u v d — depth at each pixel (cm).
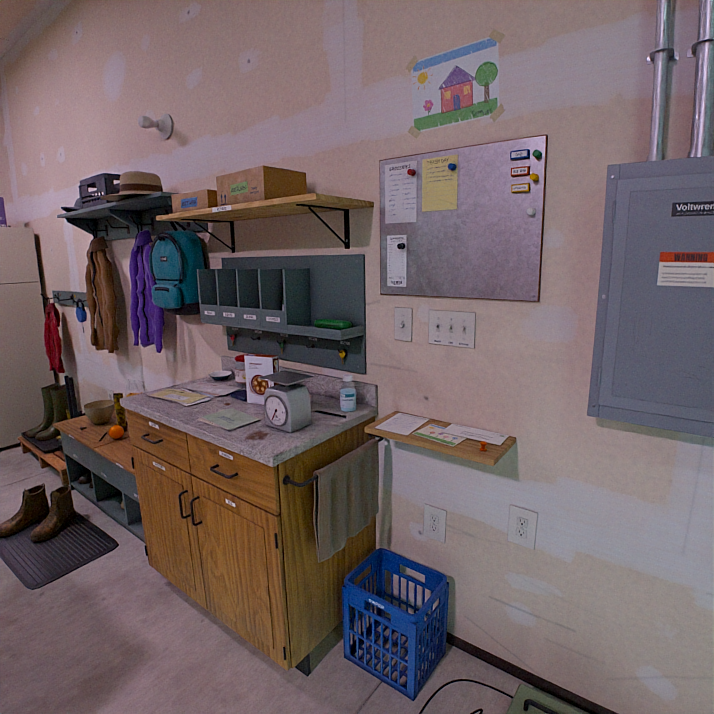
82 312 294.4
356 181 155.8
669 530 114.4
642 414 105.7
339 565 160.4
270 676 152.8
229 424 148.6
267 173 147.6
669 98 98.9
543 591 139.2
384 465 170.1
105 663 156.5
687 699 117.2
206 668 155.7
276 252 185.7
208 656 160.9
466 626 159.7
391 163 144.9
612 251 103.4
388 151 146.1
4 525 230.8
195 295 208.9
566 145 114.2
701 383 96.7
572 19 107.6
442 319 144.3
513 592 145.8
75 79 269.4
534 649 144.4
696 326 95.6
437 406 151.6
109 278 261.0
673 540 114.1
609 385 108.8
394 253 149.9
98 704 140.5
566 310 121.5
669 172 94.1
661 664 120.4
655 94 96.4
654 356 101.7
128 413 180.5
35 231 350.5
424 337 150.1
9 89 342.3
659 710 122.4
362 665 155.1
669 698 120.2
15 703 138.8
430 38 130.7
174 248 202.7
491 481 144.1
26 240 338.0
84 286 307.7
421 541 165.6
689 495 110.3
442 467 154.6
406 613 138.2
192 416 158.8
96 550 220.8
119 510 249.1
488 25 120.1
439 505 158.0
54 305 330.6
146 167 234.8
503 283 129.7
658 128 97.3
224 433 142.9
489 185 127.1
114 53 237.1
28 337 346.9
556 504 132.2
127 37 227.0
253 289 187.7
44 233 338.9
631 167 98.4
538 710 124.4
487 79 123.0
